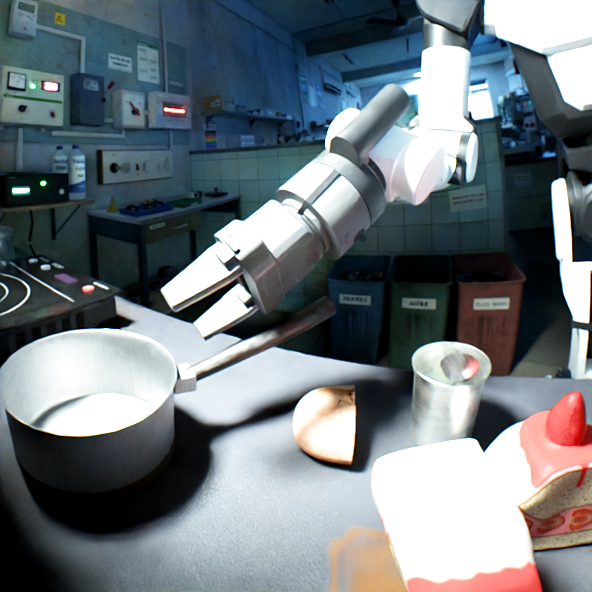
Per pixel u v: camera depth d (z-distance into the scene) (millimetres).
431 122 450
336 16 4331
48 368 258
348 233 239
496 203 1159
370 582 61
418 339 982
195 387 225
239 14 3603
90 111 1743
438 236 1327
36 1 1692
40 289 448
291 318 267
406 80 9131
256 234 231
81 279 504
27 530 106
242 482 154
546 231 1797
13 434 160
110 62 2035
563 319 816
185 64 2633
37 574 78
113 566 89
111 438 152
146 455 160
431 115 453
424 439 142
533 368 661
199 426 225
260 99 3650
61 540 103
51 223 1540
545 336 783
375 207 249
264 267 216
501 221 1123
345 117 333
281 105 4124
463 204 1272
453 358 137
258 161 2134
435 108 450
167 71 2445
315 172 276
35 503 130
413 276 1179
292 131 4020
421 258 1312
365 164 263
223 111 2573
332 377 270
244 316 262
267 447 188
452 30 445
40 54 1665
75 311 401
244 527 114
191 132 2569
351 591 59
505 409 141
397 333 1050
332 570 74
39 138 1577
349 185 253
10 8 1565
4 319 336
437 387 149
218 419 233
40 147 1592
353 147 255
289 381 279
